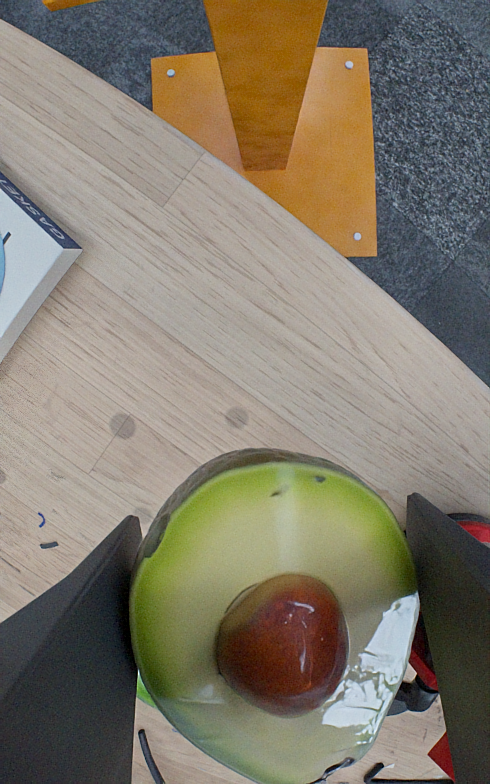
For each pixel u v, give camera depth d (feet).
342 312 0.650
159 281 0.641
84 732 0.202
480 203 3.286
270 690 0.251
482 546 0.246
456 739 0.229
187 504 0.264
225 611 0.280
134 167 0.594
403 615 0.316
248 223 0.616
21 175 0.595
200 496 0.265
